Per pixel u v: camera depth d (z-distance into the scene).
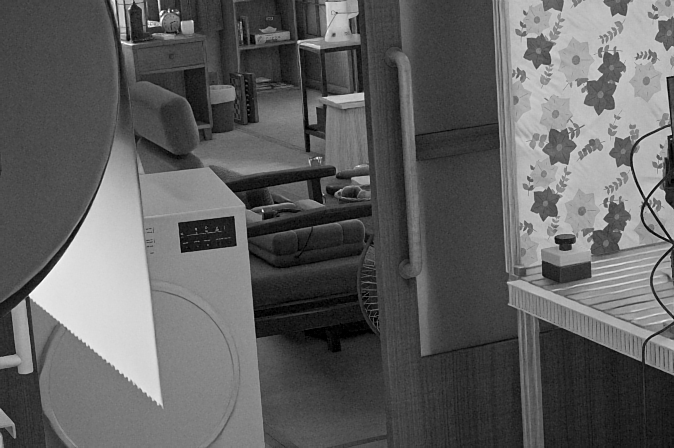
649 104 3.415
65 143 0.361
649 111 3.418
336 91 11.569
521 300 3.254
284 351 5.982
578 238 3.401
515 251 3.329
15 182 0.358
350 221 5.336
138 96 5.273
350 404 5.388
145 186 4.554
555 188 3.359
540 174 3.340
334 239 5.302
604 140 3.387
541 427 3.394
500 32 3.230
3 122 0.354
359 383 5.583
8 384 3.480
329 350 5.956
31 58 0.355
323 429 5.182
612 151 3.399
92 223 0.411
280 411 5.370
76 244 0.428
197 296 4.225
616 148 3.401
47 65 0.356
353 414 5.295
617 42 3.360
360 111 8.287
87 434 4.222
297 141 9.950
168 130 5.047
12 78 0.354
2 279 0.360
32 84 0.356
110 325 0.411
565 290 3.196
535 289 3.229
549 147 3.338
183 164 5.053
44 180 0.360
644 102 3.410
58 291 0.453
